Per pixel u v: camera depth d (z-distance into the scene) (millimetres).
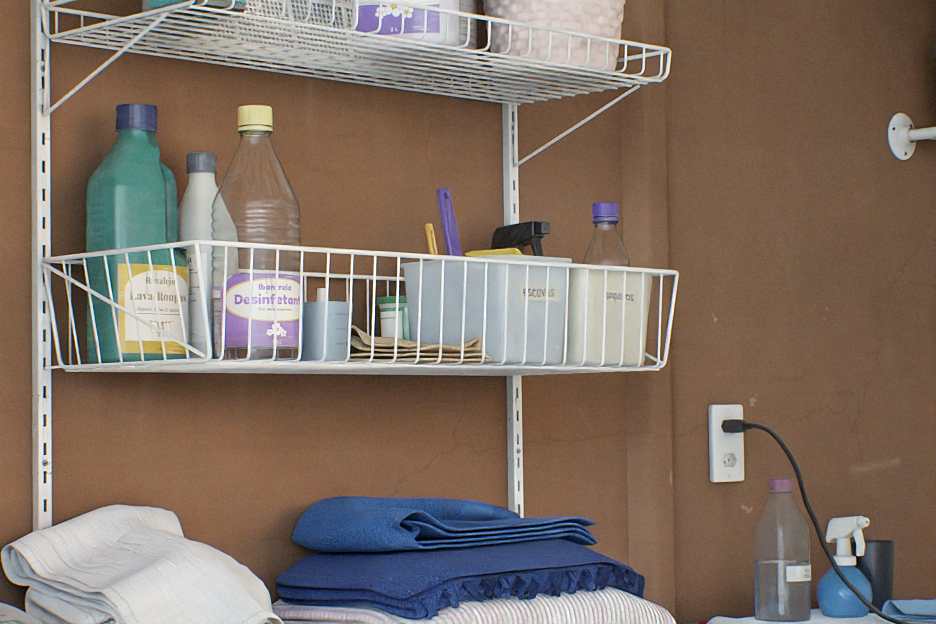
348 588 2494
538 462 3019
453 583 2466
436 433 2883
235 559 2636
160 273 2435
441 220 2777
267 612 2262
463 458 2916
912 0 3724
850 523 3219
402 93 2868
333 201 2774
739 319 3349
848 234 3561
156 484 2558
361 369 2550
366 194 2814
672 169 3253
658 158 3184
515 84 2826
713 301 3307
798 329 3454
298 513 2709
